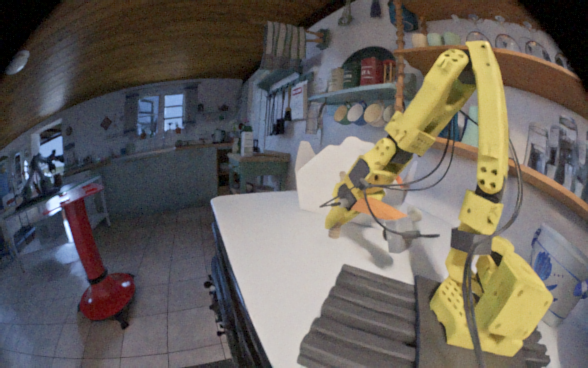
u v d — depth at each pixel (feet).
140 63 3.756
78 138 5.374
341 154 1.116
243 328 0.770
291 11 2.441
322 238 1.089
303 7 2.250
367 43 1.801
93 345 2.282
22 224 3.672
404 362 0.371
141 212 7.733
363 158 0.689
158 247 5.587
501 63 0.396
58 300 2.741
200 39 3.421
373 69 1.575
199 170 8.003
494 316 0.260
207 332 3.261
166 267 4.769
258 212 1.370
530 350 0.265
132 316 3.185
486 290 0.335
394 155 0.628
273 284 0.733
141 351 2.584
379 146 0.636
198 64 5.356
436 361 0.325
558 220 0.521
